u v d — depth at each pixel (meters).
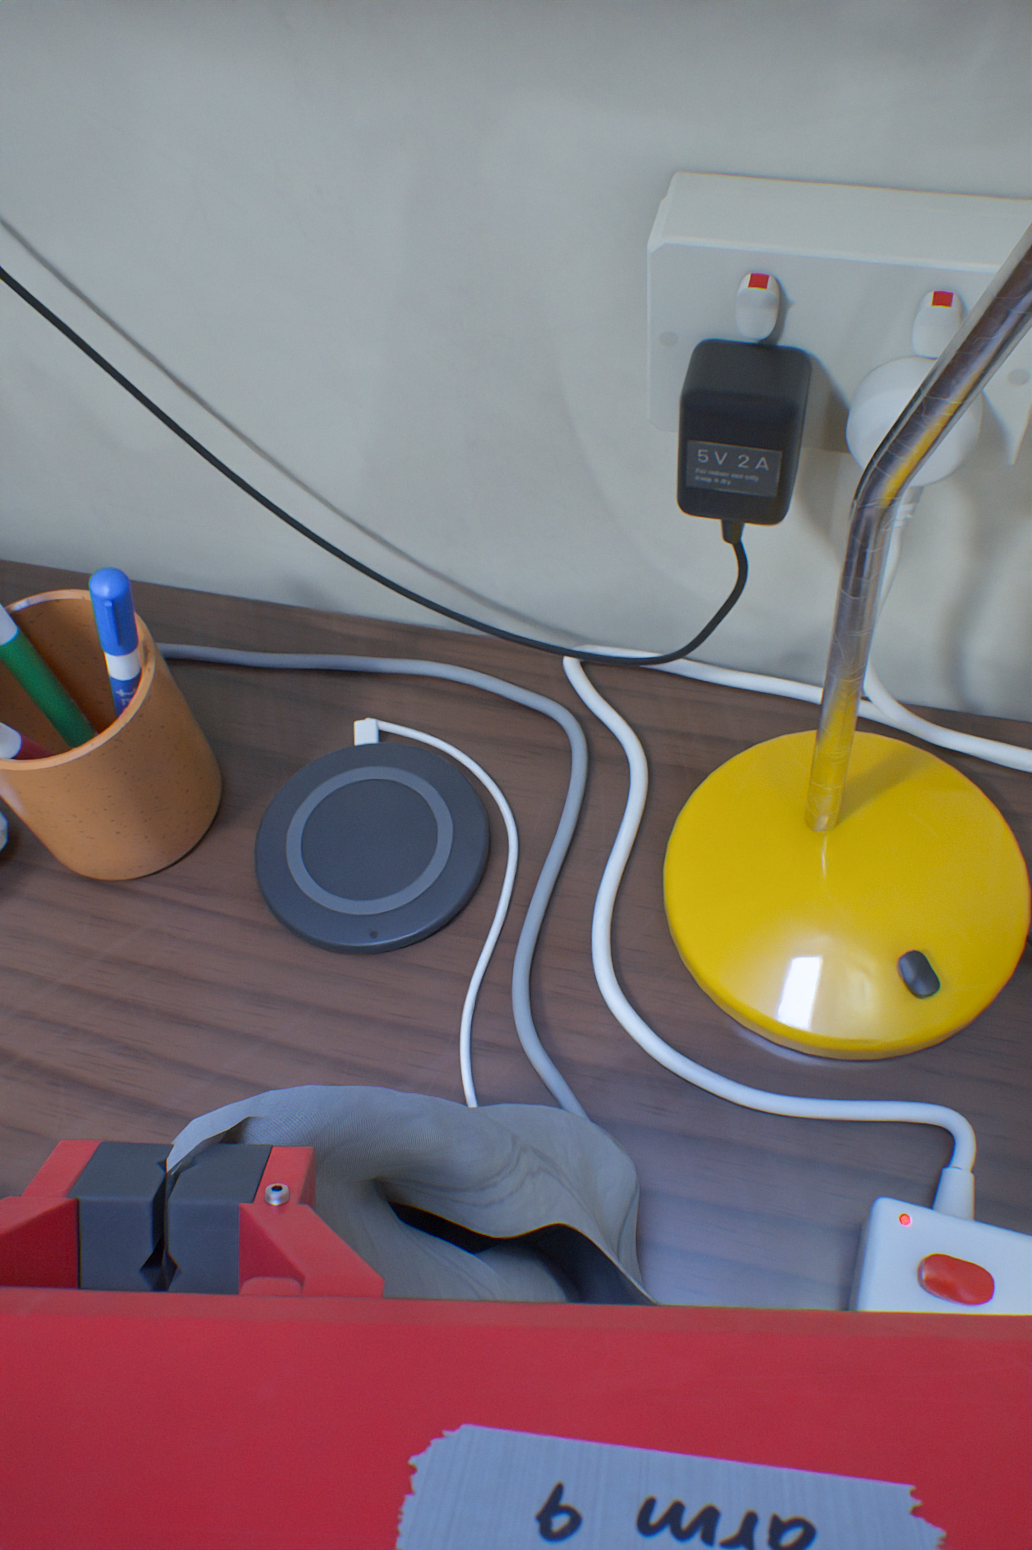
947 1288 0.402
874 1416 0.101
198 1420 0.097
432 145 0.404
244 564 0.628
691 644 0.500
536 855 0.531
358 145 0.410
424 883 0.519
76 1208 0.146
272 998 0.509
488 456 0.519
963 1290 0.402
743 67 0.358
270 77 0.398
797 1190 0.456
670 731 0.555
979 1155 0.457
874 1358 0.108
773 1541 0.088
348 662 0.581
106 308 0.501
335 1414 0.099
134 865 0.529
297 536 0.597
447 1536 0.087
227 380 0.519
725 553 0.533
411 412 0.508
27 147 0.444
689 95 0.369
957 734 0.506
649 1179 0.462
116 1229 0.147
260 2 0.378
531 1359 0.106
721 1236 0.450
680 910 0.497
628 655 0.569
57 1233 0.144
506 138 0.395
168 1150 0.159
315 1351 0.106
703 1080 0.472
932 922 0.478
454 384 0.489
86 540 0.645
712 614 0.569
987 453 0.409
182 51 0.398
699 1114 0.472
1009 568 0.499
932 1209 0.436
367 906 0.516
